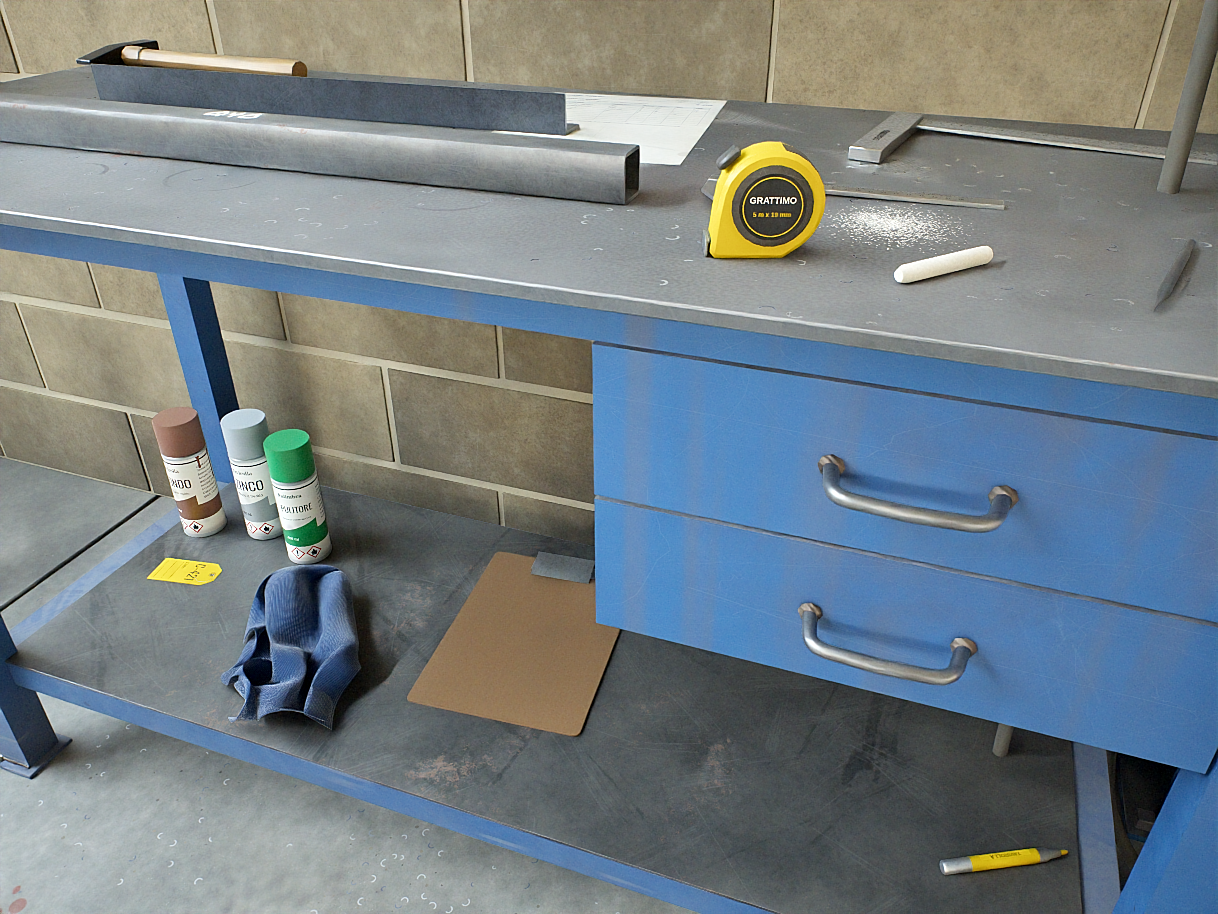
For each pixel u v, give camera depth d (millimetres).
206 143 834
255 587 1373
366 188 778
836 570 676
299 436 1346
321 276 699
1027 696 672
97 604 1340
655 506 701
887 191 755
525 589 1365
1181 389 489
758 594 712
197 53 1235
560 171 737
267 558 1432
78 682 1210
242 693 1147
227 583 1381
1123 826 1172
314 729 1143
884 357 579
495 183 760
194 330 1461
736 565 705
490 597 1349
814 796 1060
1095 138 931
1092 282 596
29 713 1296
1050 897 955
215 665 1236
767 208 611
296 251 646
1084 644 635
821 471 633
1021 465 587
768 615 718
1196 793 671
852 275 606
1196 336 525
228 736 1141
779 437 637
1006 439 582
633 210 726
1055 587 619
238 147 825
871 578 669
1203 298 573
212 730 1147
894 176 810
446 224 696
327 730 1142
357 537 1478
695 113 1027
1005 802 1053
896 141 884
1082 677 649
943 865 971
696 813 1040
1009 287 589
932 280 599
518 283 597
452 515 1529
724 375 628
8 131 902
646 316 577
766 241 623
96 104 873
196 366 1500
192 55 1230
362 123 805
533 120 938
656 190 773
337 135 787
